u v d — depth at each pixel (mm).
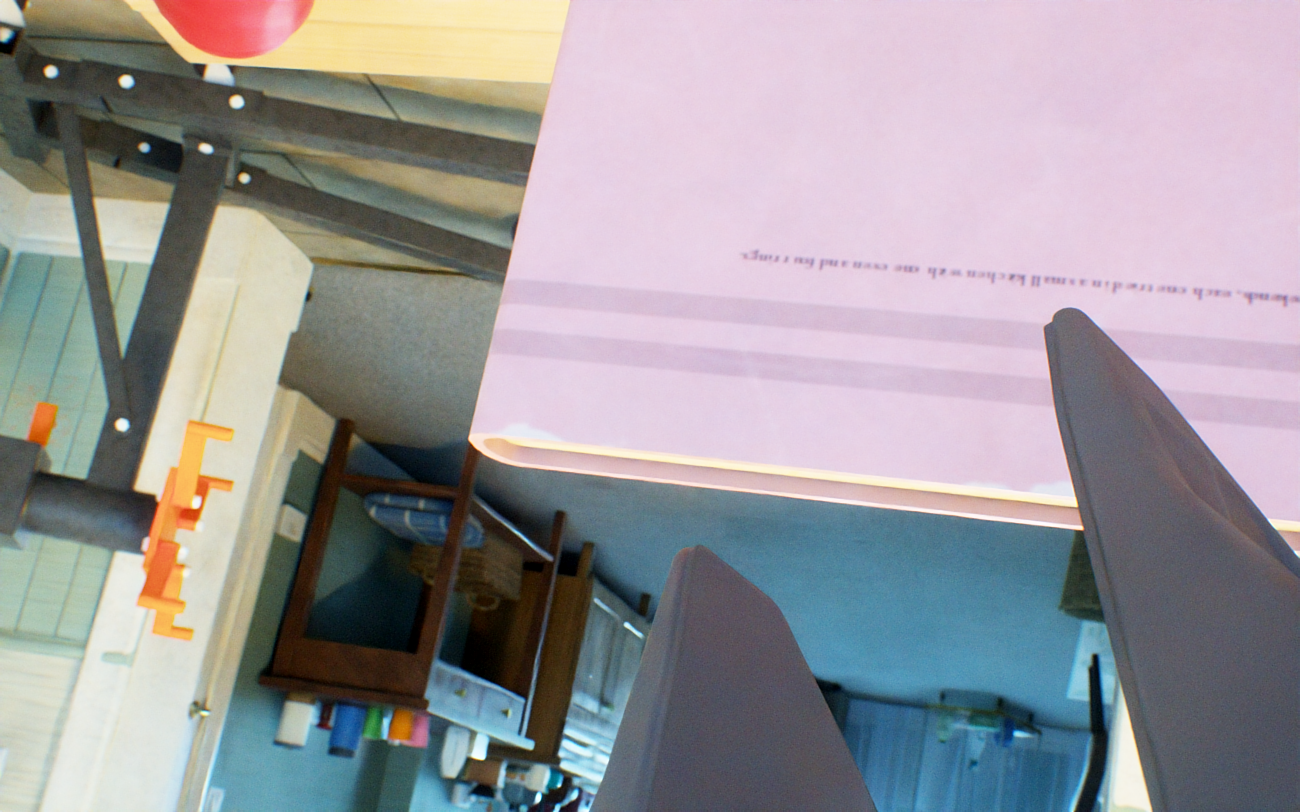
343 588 5350
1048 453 243
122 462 2595
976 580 5856
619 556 6574
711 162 270
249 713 4813
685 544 6107
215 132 2668
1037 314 250
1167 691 95
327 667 4808
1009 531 5050
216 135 2696
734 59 276
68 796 3070
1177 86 258
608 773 135
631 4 283
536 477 5423
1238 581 97
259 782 4925
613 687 6806
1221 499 124
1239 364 242
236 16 527
